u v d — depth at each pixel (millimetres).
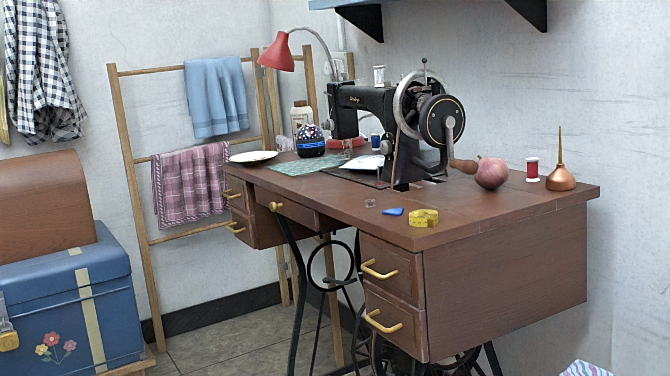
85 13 2118
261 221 1686
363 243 1133
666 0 1035
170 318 2429
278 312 2573
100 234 1950
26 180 1749
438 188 1272
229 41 2373
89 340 1776
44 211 1776
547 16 1256
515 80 1367
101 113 2196
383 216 1119
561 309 1182
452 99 1215
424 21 1603
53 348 1734
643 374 1225
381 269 1094
